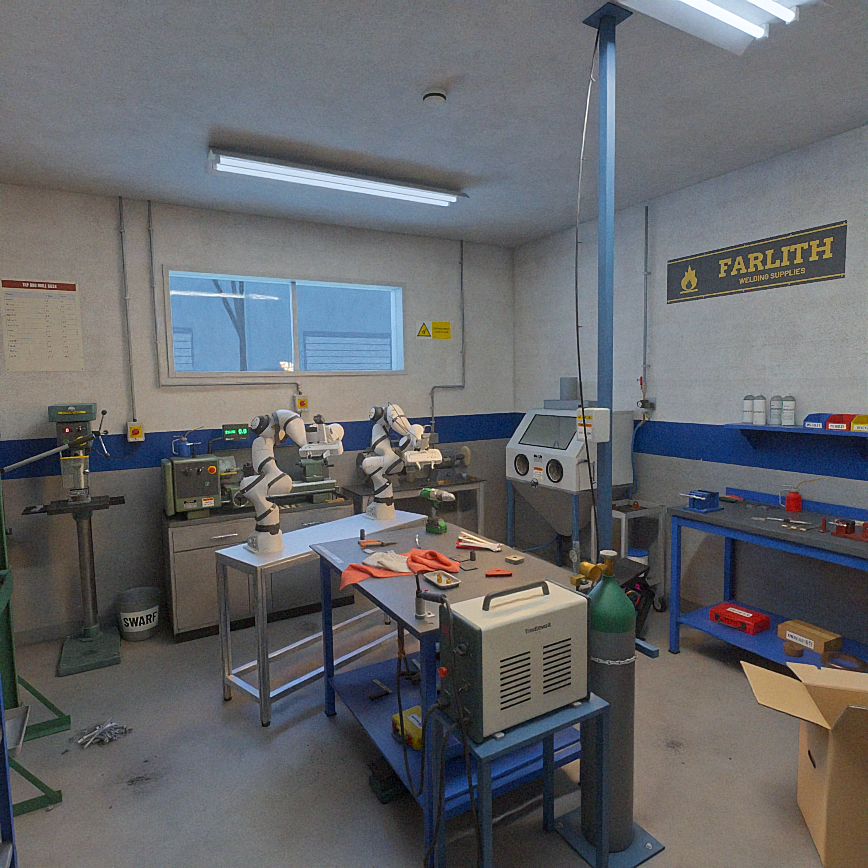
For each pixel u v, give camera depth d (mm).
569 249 4713
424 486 4577
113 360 3784
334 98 2485
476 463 5305
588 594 1987
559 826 2068
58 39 2027
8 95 2406
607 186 1985
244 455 4188
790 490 3174
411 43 2092
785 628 3041
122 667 3333
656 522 4113
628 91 2474
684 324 3818
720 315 3591
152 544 3975
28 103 2477
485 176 3473
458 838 2040
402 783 2255
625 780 1935
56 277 3598
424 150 3064
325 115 2642
